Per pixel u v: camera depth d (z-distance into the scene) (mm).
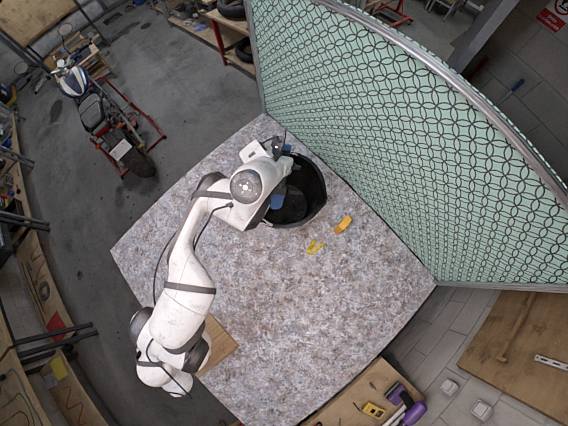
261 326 975
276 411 862
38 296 1615
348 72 578
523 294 813
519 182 361
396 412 871
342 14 400
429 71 382
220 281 1028
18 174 1962
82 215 2068
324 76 664
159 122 2338
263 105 1167
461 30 2939
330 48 544
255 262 1049
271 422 845
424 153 576
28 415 777
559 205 299
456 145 461
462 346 981
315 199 935
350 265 1039
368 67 505
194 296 392
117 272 1910
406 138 595
